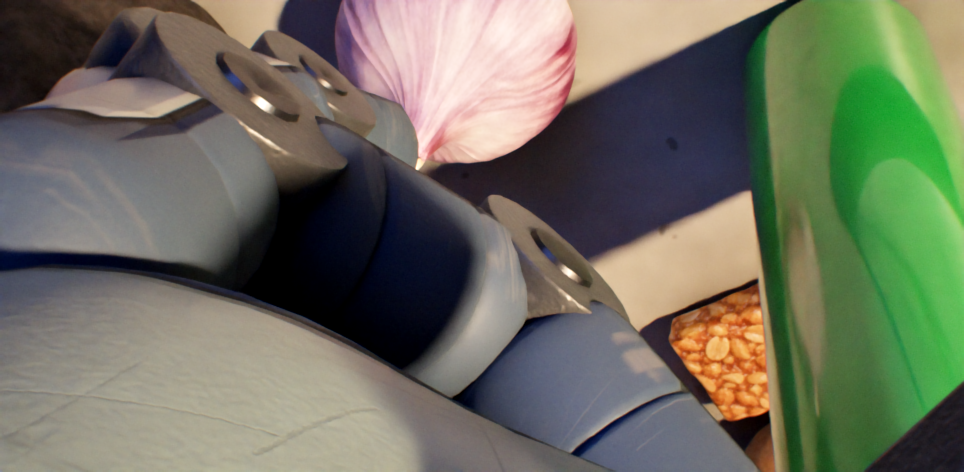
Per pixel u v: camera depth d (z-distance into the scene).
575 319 0.084
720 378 0.330
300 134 0.068
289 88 0.075
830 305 0.174
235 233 0.056
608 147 0.297
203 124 0.058
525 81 0.244
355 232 0.071
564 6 0.248
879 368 0.158
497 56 0.239
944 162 0.197
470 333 0.080
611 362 0.081
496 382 0.082
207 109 0.060
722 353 0.323
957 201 0.187
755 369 0.325
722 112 0.284
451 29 0.235
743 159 0.293
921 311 0.164
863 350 0.162
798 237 0.194
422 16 0.236
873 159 0.197
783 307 0.187
